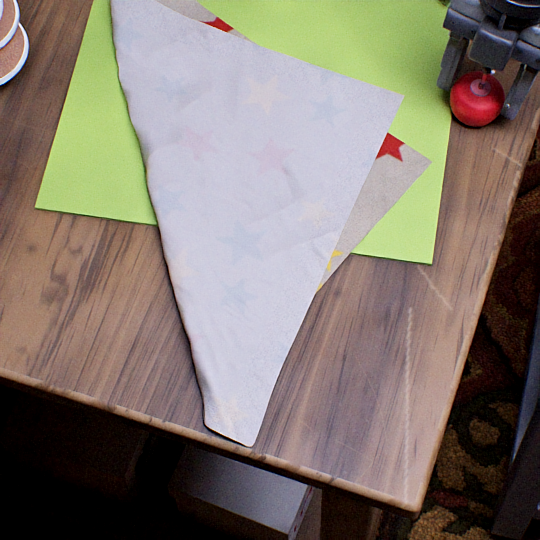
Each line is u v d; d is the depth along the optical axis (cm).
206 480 133.2
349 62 102.6
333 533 110.0
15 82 102.6
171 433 90.2
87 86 102.0
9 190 98.2
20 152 99.7
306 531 140.9
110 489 139.4
